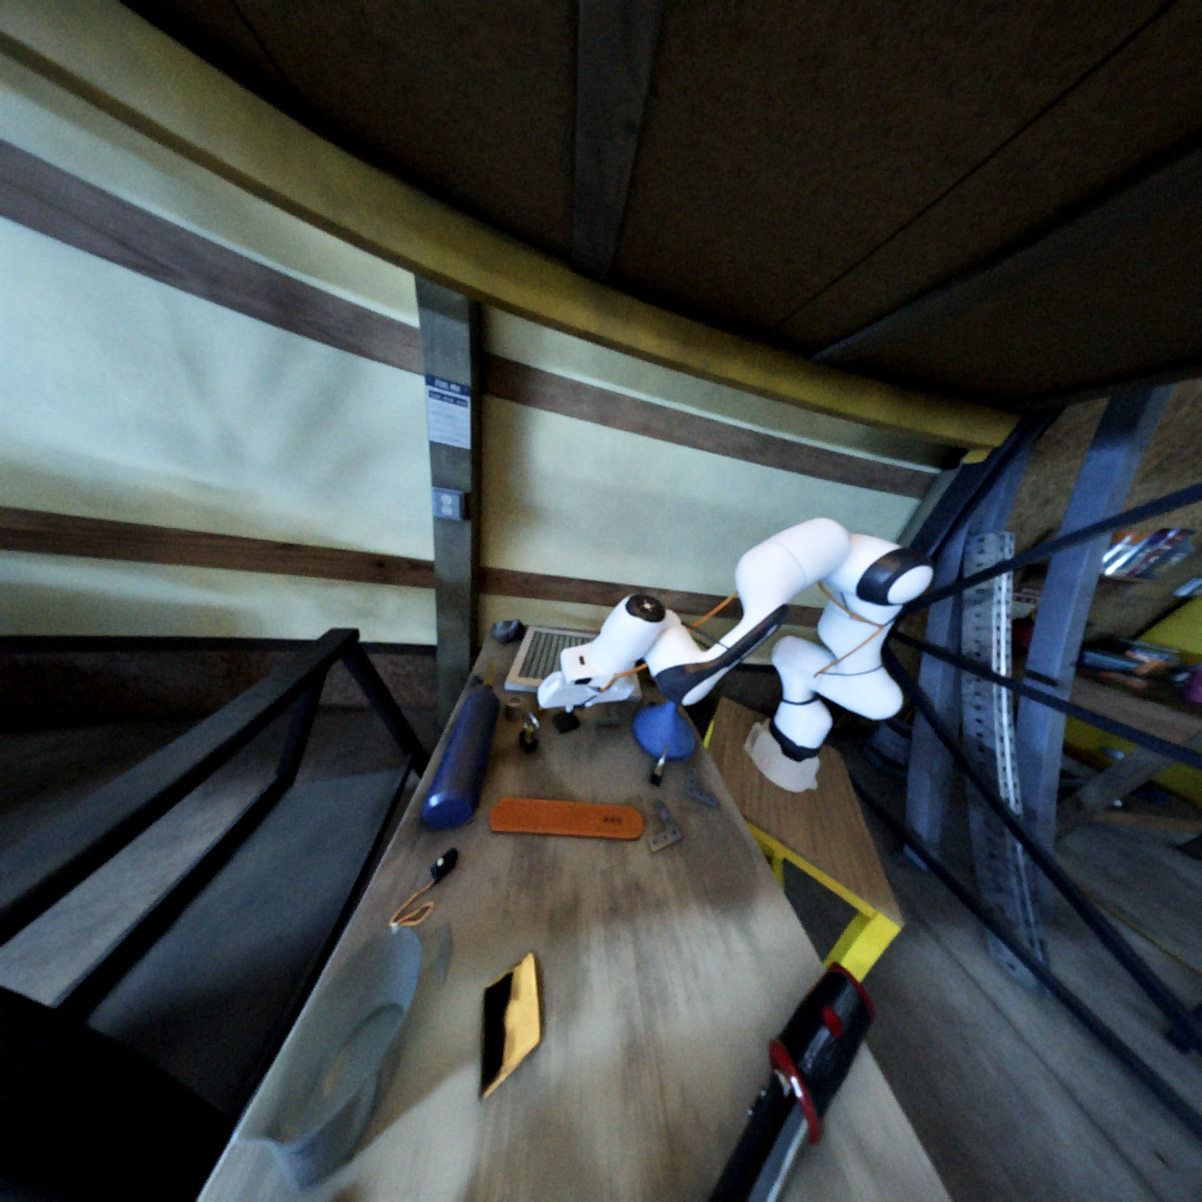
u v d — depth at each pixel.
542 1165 0.278
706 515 1.446
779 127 0.446
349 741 1.348
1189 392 1.468
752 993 0.367
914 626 1.795
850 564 0.507
